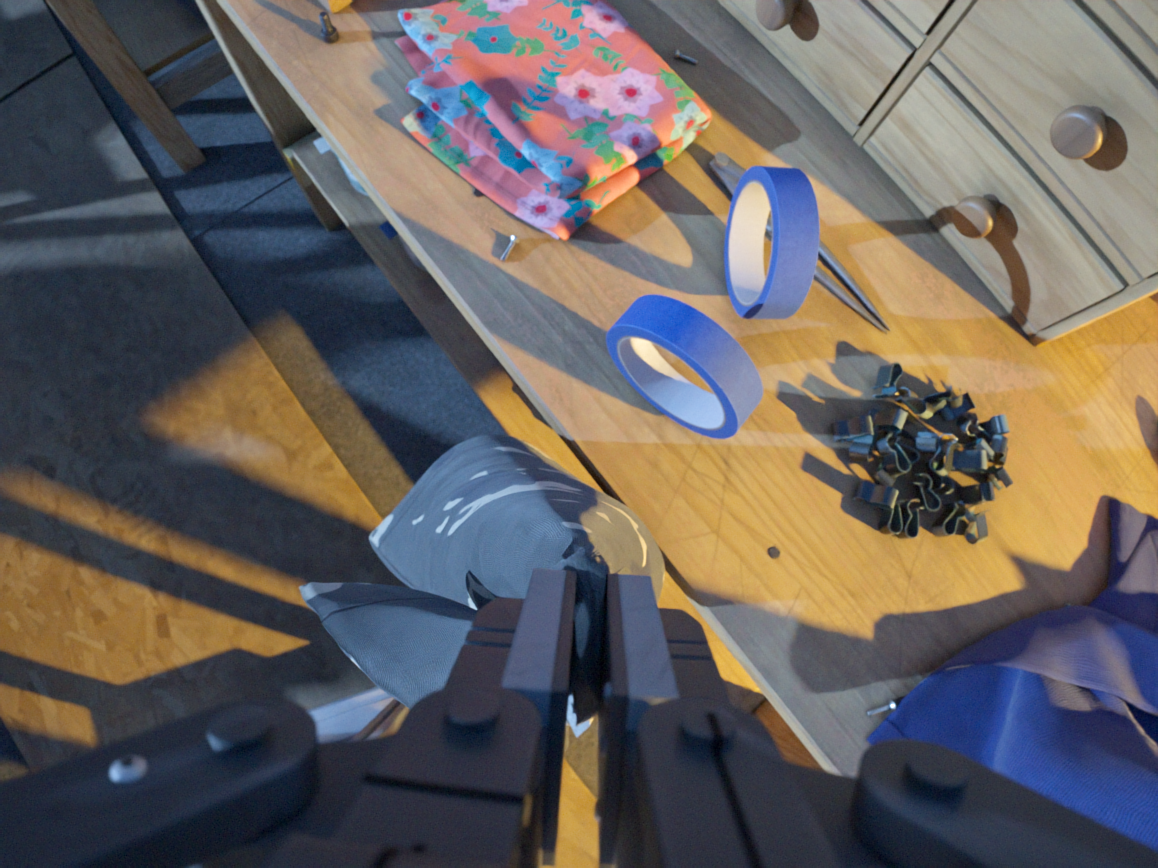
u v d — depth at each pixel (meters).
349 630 0.156
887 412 0.410
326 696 1.115
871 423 0.402
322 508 1.187
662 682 0.063
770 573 0.396
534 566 0.125
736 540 0.399
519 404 0.961
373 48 0.452
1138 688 0.368
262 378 1.228
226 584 1.138
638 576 0.092
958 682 0.388
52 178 1.275
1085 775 0.311
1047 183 0.367
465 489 0.292
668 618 0.087
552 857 0.063
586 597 0.089
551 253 0.429
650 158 0.443
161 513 1.152
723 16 0.492
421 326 1.293
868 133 0.461
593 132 0.429
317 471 1.200
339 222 1.316
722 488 0.405
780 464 0.412
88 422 1.173
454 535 0.231
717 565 0.394
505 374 0.969
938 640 0.398
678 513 0.399
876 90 0.427
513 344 0.412
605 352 0.417
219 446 1.191
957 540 0.414
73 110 1.316
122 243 1.258
